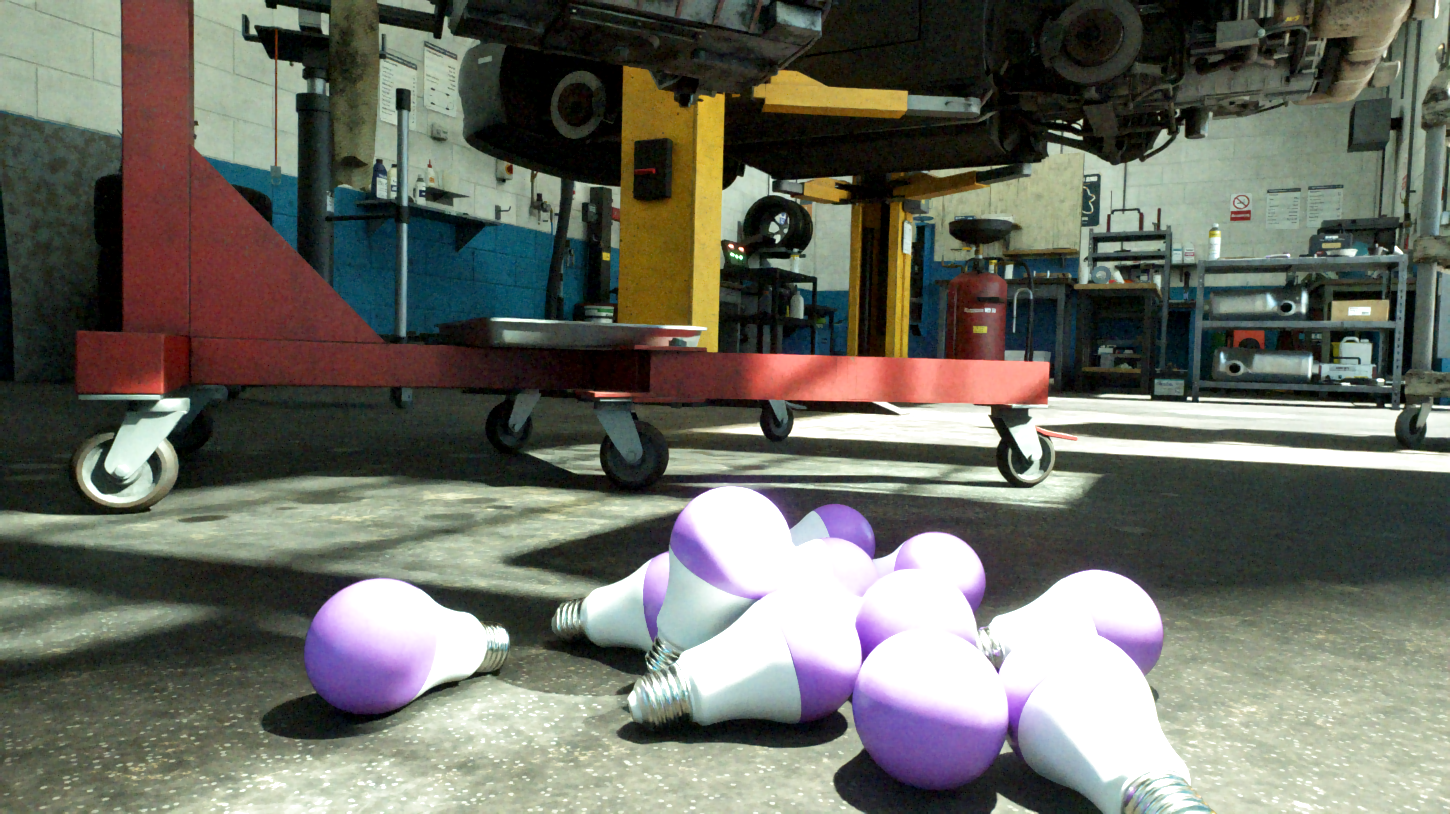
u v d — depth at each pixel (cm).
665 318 358.5
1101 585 49.2
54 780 37.0
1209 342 1028.1
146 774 37.5
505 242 684.5
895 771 36.4
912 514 107.1
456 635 45.9
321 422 219.6
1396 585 78.4
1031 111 478.9
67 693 46.0
